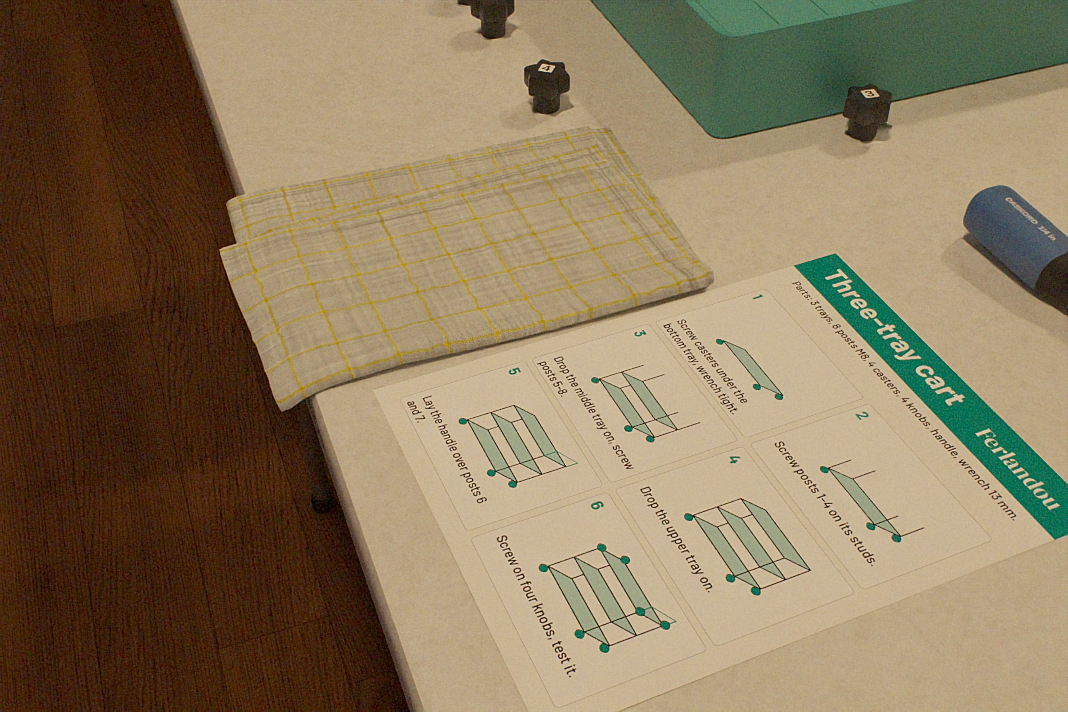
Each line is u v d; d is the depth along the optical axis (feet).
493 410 2.036
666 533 1.842
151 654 4.549
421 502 1.893
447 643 1.706
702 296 2.245
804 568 1.793
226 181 6.781
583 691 1.646
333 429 2.014
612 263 2.297
